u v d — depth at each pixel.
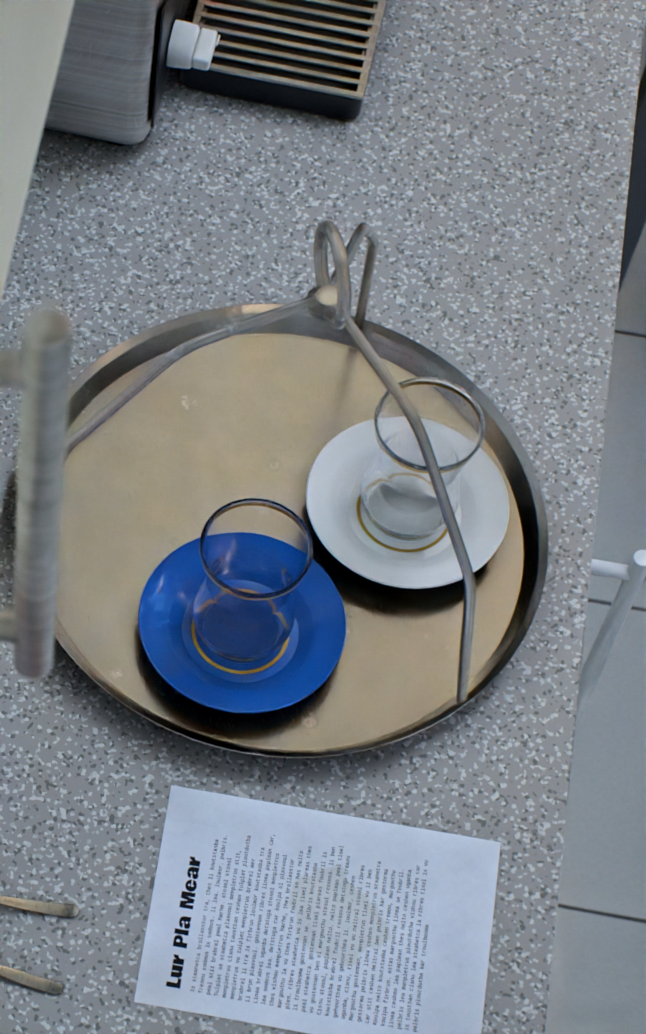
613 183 1.555
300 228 1.536
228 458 1.450
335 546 1.405
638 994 2.263
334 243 1.194
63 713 1.374
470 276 1.519
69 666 1.388
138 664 1.385
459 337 1.498
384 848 1.337
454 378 1.465
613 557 2.484
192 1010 1.292
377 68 1.598
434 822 1.345
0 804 1.348
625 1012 2.255
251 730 1.366
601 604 2.458
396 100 1.585
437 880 1.328
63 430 0.622
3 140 0.758
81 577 1.411
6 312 1.504
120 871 1.329
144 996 1.296
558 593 1.413
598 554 2.485
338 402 1.470
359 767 1.360
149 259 1.524
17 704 1.377
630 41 1.610
